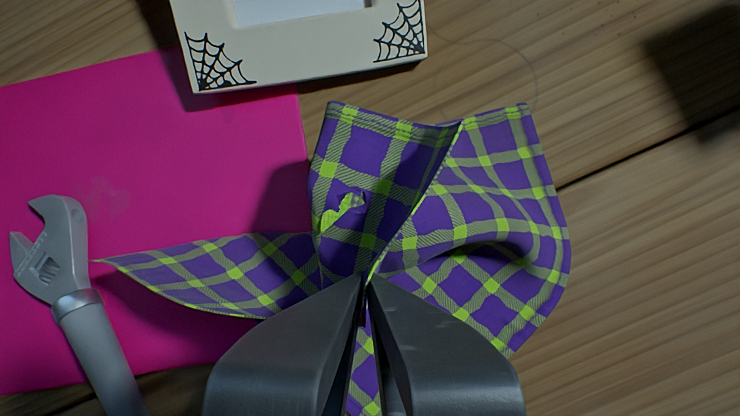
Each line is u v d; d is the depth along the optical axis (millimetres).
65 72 270
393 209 164
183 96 259
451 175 210
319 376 68
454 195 192
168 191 255
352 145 168
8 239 264
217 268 217
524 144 233
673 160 225
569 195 230
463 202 190
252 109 253
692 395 214
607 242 225
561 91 236
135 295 251
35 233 262
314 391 66
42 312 257
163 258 211
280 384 67
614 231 226
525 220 204
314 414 65
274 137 250
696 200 222
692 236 221
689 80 228
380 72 249
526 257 210
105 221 258
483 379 68
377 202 166
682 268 220
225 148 253
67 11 277
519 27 242
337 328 88
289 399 66
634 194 226
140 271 192
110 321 251
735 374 213
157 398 246
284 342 79
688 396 214
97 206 259
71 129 266
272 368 69
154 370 245
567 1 240
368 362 232
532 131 233
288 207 245
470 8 246
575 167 231
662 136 228
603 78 234
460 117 241
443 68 245
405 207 158
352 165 167
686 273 220
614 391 218
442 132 149
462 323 90
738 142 223
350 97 249
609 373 219
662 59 231
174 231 252
